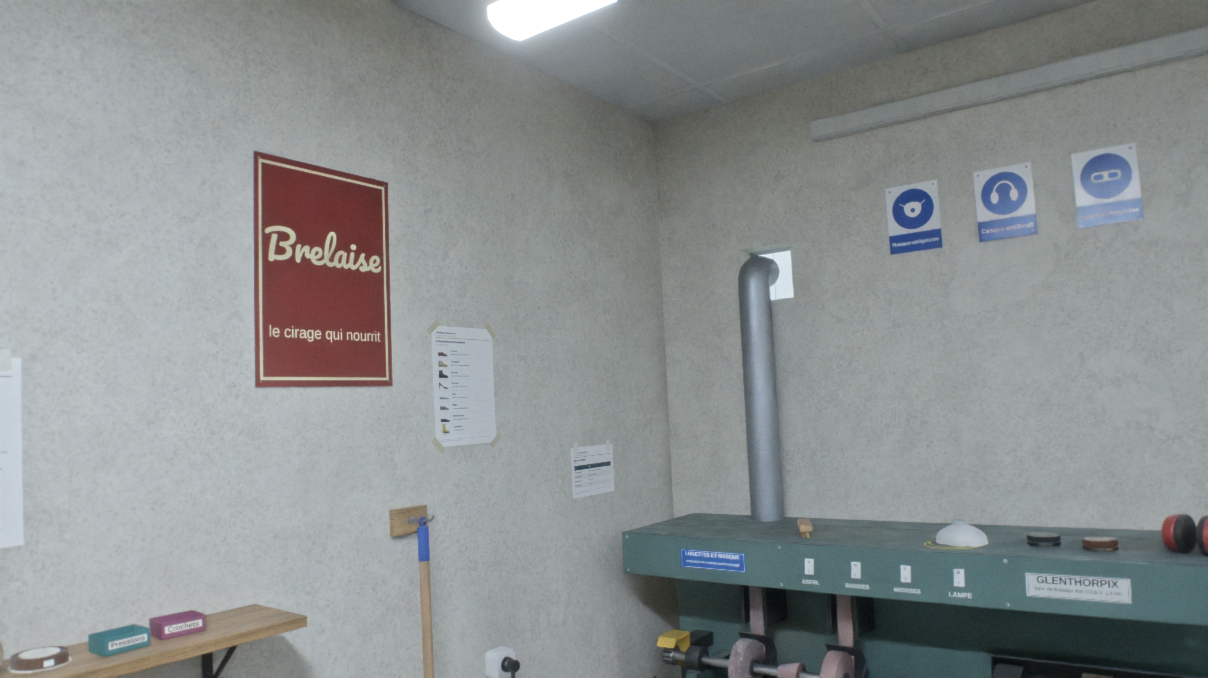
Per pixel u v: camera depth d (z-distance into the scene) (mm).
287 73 1660
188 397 1441
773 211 2567
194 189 1479
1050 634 1911
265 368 1567
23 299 1234
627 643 2479
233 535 1489
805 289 2494
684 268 2760
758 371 2427
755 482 2419
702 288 2715
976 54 2206
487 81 2164
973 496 2180
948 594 1784
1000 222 2156
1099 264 2012
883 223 2353
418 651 1820
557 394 2300
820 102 2481
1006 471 2131
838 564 1941
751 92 2584
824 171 2467
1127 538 1812
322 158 1717
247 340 1545
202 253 1484
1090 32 2034
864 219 2388
